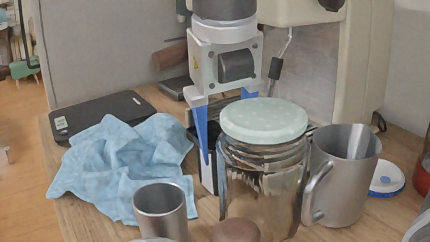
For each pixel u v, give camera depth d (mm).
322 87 476
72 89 764
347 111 467
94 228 383
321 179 317
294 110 317
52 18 673
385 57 485
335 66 442
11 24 4279
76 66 750
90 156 435
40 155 2275
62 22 691
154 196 367
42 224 1591
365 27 426
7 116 2994
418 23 491
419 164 402
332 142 399
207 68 300
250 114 313
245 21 283
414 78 533
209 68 301
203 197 440
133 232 380
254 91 351
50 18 670
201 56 291
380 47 466
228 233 260
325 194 352
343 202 344
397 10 522
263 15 361
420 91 528
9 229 1520
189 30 307
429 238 154
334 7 338
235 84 324
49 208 1723
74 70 750
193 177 483
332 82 456
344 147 400
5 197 1785
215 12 265
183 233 341
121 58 809
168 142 493
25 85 3912
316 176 315
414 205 381
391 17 460
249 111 320
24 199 1783
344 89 445
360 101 480
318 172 318
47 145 581
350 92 455
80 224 389
